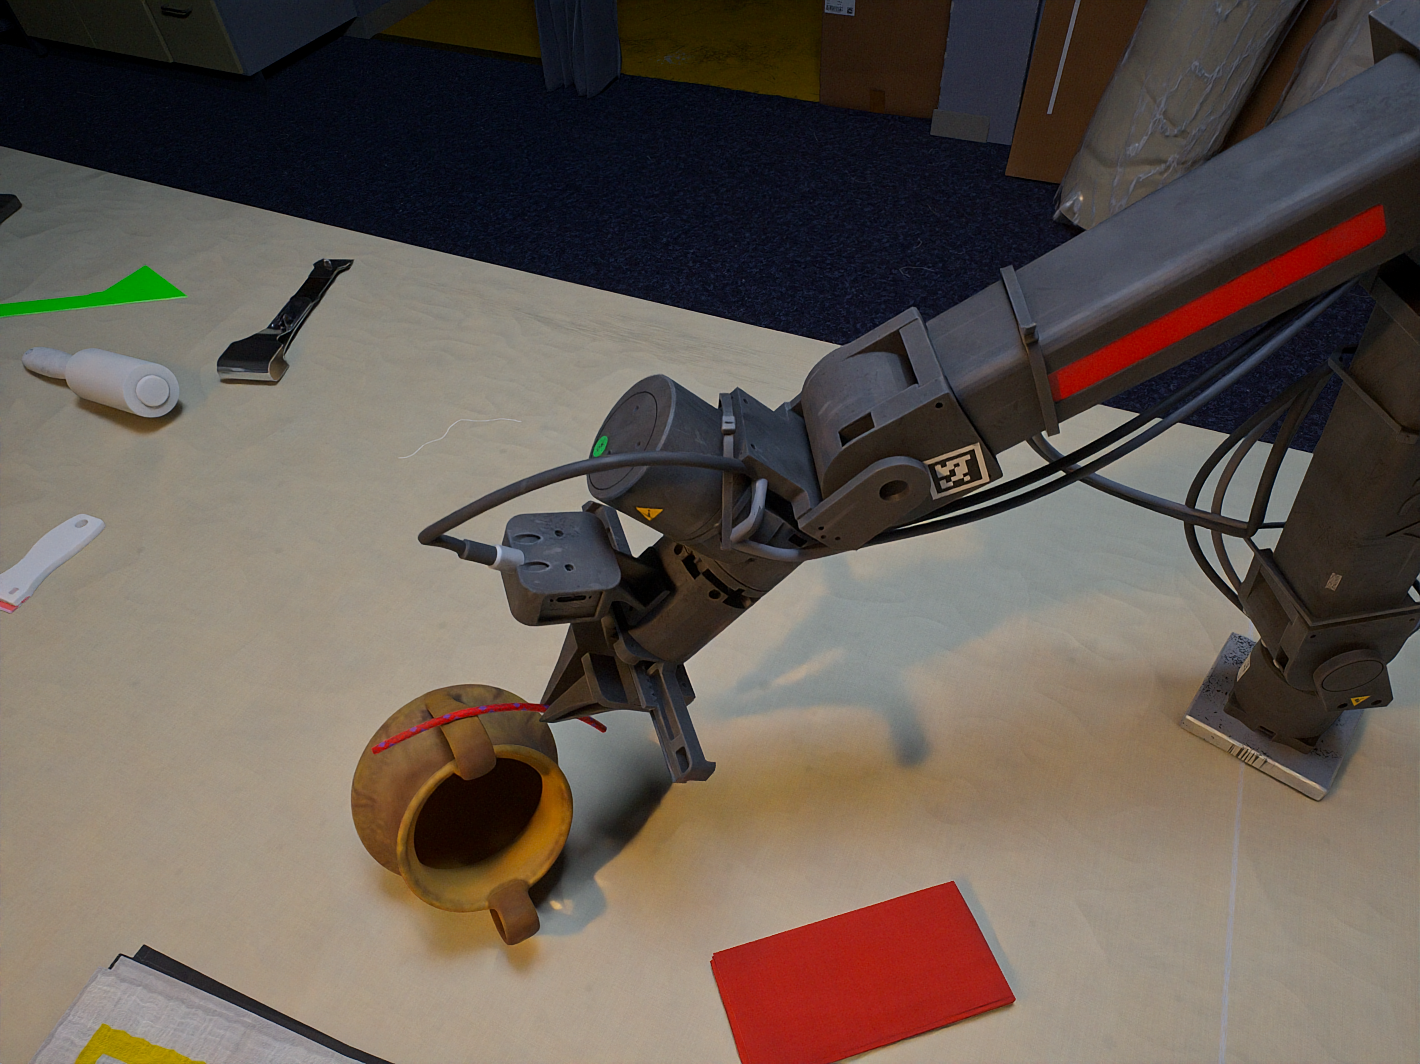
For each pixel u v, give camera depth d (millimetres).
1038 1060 520
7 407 955
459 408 919
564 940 576
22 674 732
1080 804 617
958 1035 530
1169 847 595
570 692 508
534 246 2675
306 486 856
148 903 605
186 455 893
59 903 609
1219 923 564
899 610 729
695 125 3127
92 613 769
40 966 583
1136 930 563
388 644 732
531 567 412
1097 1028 529
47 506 856
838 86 3103
